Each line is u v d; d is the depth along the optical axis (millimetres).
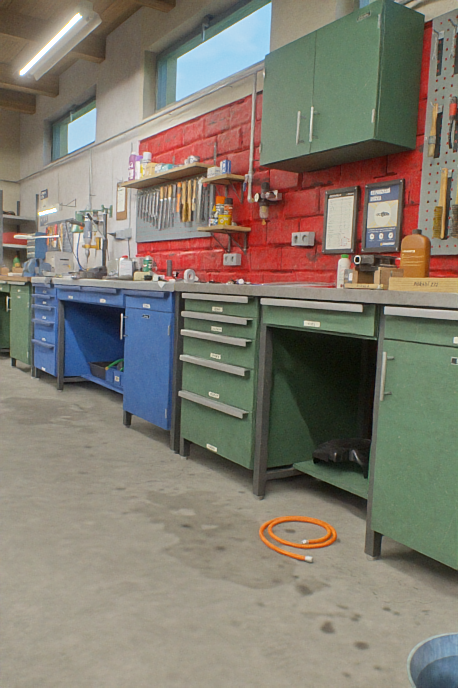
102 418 3937
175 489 2632
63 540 2072
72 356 4840
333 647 1518
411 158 2664
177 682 1359
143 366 3409
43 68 5130
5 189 7961
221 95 3918
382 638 1567
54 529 2160
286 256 3406
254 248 3676
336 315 2094
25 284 5396
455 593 1821
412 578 1906
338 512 2446
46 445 3243
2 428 3565
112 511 2353
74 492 2545
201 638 1532
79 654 1445
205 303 2821
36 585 1761
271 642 1528
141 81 4902
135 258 4432
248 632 1568
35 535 2103
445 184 2447
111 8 4927
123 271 4190
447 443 1723
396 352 1872
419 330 1800
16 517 2253
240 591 1778
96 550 2007
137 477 2776
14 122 7935
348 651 1504
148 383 3359
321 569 1940
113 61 5369
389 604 1740
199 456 3160
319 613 1675
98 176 5715
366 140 2531
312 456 2577
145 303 3377
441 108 2494
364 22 2520
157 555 1989
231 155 3851
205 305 2821
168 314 3146
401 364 1857
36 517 2261
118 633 1539
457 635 1173
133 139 5050
